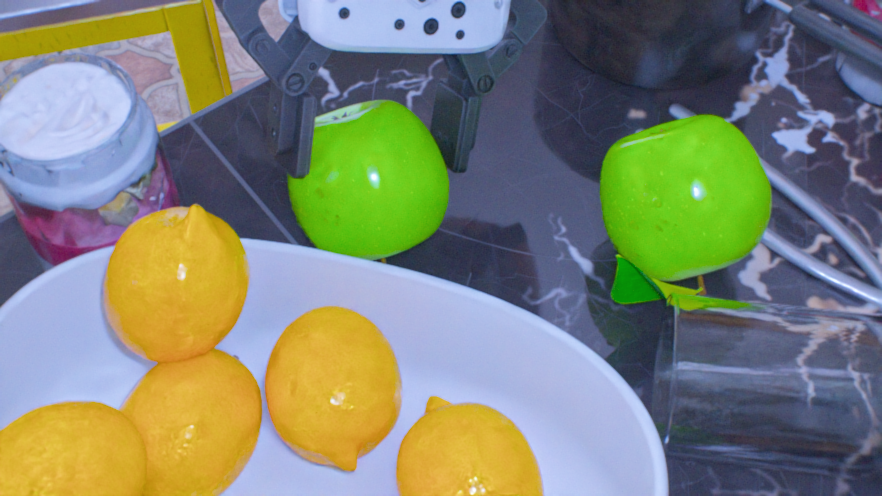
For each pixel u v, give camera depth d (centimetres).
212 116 68.2
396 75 69.9
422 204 56.8
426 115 68.0
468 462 48.3
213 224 50.1
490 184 65.1
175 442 49.4
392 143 56.1
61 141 52.5
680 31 64.4
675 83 67.9
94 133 53.1
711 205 54.8
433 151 57.8
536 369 53.1
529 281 61.4
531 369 53.3
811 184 64.8
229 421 50.6
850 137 66.7
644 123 67.5
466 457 48.3
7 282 61.9
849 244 61.8
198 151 66.7
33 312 53.7
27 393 55.0
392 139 56.1
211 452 50.0
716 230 55.1
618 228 57.8
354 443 50.9
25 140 52.9
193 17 82.3
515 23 58.7
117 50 178.9
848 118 67.5
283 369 51.4
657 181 55.6
